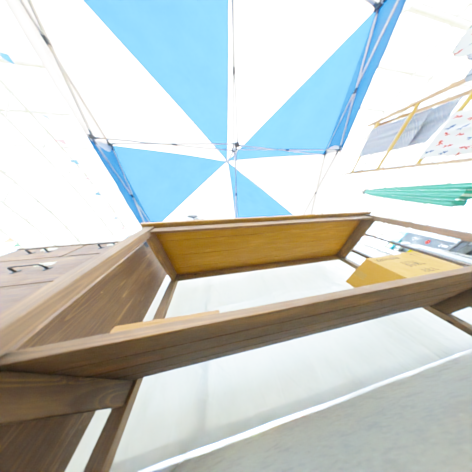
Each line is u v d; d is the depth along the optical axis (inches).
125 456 13.20
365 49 50.24
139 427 14.84
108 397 11.73
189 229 22.75
